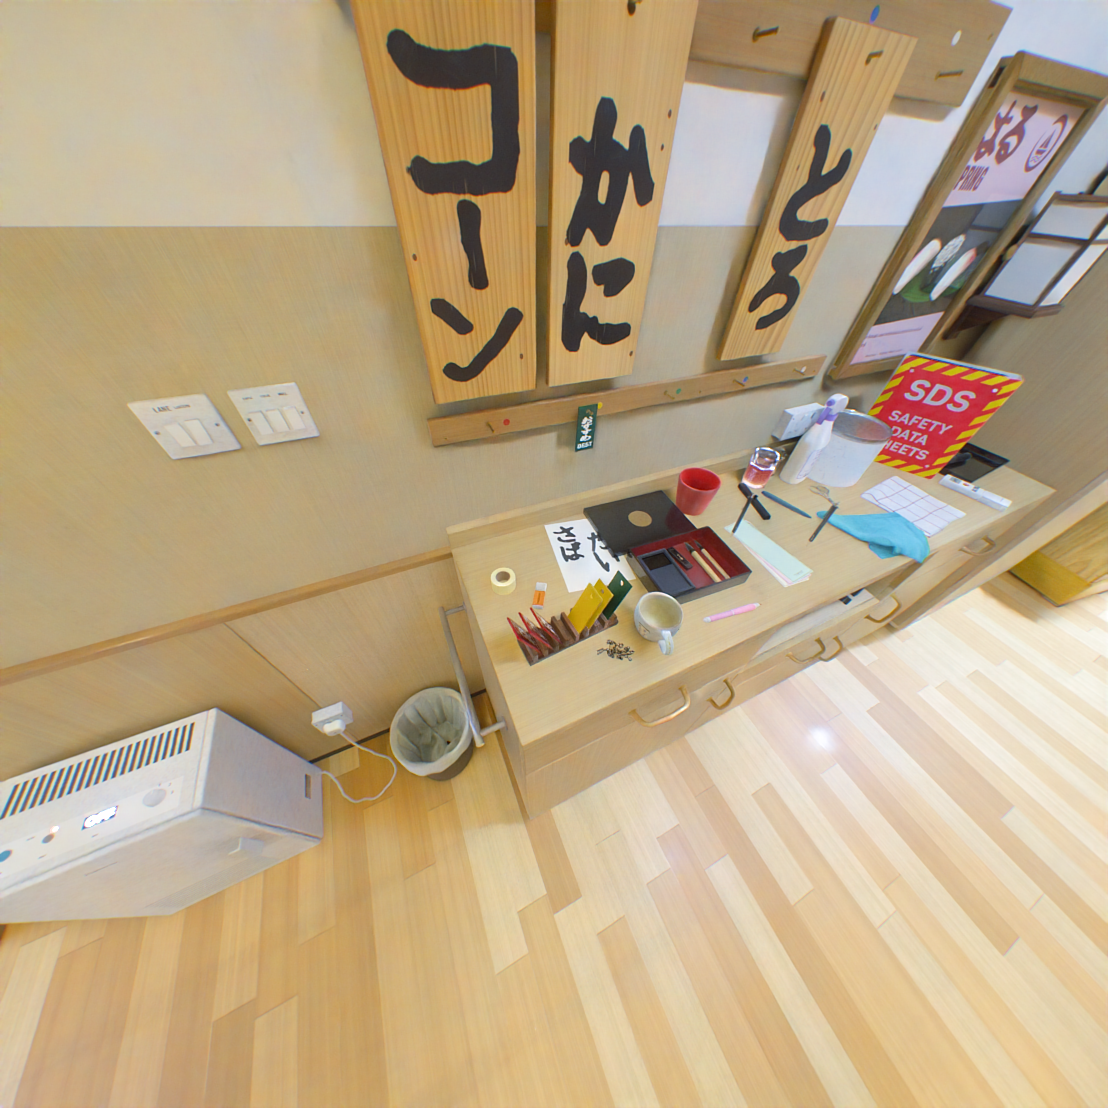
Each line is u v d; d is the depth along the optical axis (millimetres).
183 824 740
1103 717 1572
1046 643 1815
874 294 925
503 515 898
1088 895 1173
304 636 883
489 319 574
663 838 1224
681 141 553
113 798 750
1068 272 954
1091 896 1171
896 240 852
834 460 1080
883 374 1202
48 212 372
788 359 967
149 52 339
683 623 768
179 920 1049
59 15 312
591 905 1107
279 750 1084
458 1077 891
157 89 353
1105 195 978
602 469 952
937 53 606
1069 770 1423
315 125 405
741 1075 911
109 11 319
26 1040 900
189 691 848
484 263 523
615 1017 964
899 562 918
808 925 1098
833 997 1004
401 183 437
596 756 920
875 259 864
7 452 475
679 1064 918
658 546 893
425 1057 909
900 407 1122
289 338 516
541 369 701
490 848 1187
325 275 489
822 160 624
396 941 1039
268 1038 918
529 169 476
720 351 821
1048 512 1218
